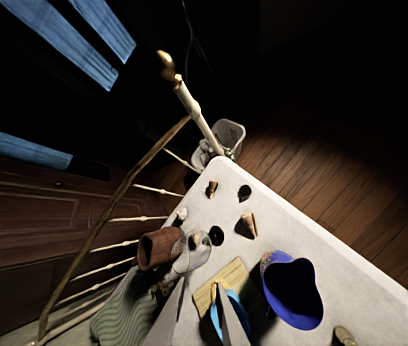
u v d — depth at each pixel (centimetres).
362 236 56.1
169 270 45.4
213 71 129.3
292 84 101.5
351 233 58.4
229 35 188.5
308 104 89.2
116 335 46.5
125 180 32.9
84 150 101.2
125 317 47.8
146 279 47.6
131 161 153.8
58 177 65.5
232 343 7.1
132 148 172.8
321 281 23.7
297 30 78.5
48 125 90.6
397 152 57.6
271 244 30.3
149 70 87.7
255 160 99.3
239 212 37.4
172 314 8.5
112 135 147.3
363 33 82.1
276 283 26.4
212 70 124.3
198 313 34.8
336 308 21.6
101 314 48.9
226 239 37.1
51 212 51.2
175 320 9.3
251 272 30.8
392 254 49.7
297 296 22.5
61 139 89.8
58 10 132.4
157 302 44.1
